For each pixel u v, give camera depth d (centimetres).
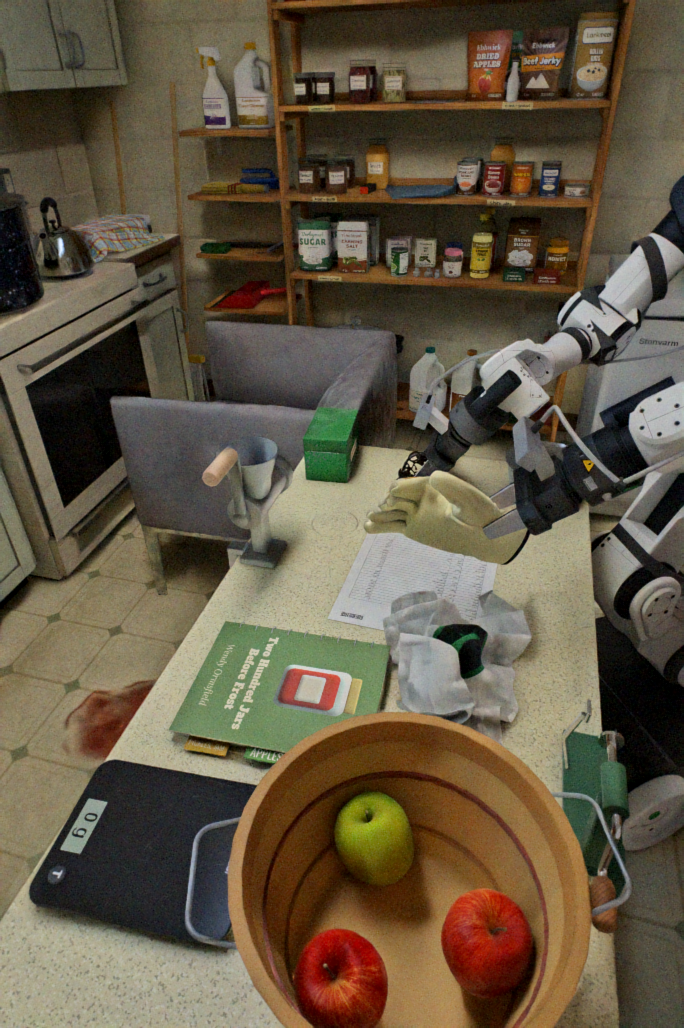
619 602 129.4
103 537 237.0
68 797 157.9
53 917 66.0
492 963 51.5
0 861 145.4
